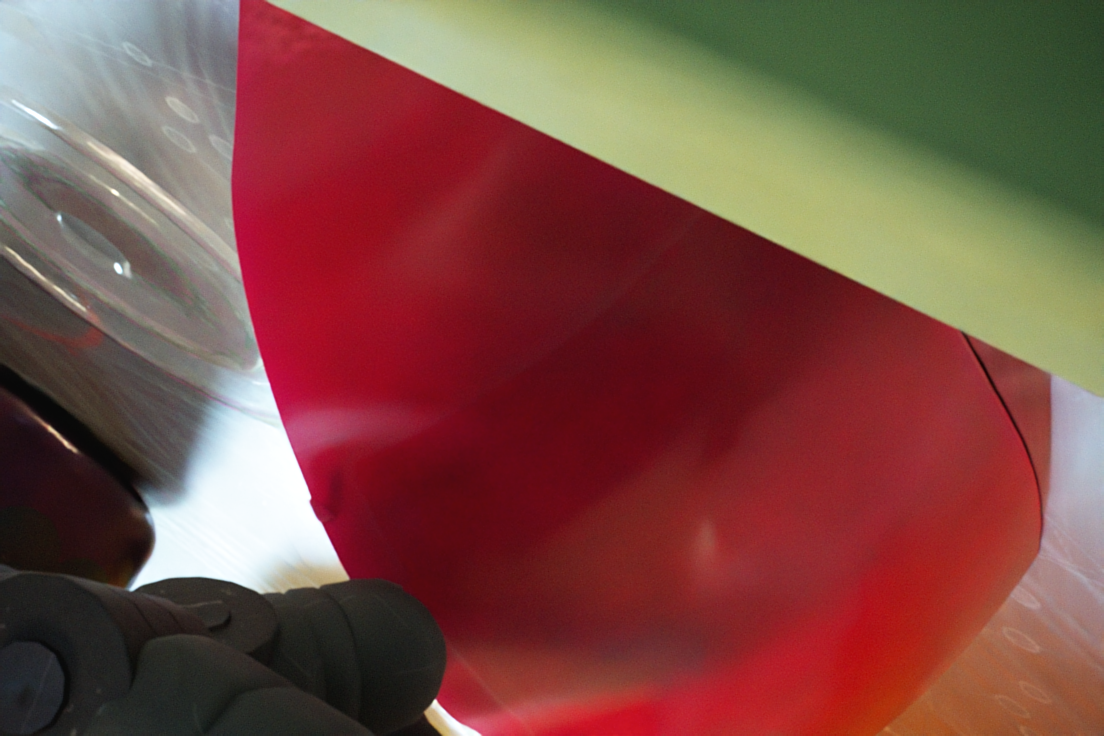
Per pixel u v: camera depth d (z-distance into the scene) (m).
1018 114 0.180
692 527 0.295
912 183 0.181
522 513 0.291
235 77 0.372
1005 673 0.389
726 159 0.189
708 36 0.188
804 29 0.187
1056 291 0.177
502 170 0.287
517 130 0.288
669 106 0.189
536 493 0.290
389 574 0.293
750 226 0.195
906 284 0.188
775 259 0.290
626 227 0.287
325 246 0.290
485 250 0.287
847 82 0.184
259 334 0.291
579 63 0.192
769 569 0.302
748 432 0.293
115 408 0.577
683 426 0.290
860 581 0.310
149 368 0.532
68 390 0.588
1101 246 0.176
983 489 0.317
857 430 0.299
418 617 0.273
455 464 0.289
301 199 0.292
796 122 0.184
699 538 0.296
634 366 0.288
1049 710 0.391
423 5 0.198
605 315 0.287
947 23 0.184
